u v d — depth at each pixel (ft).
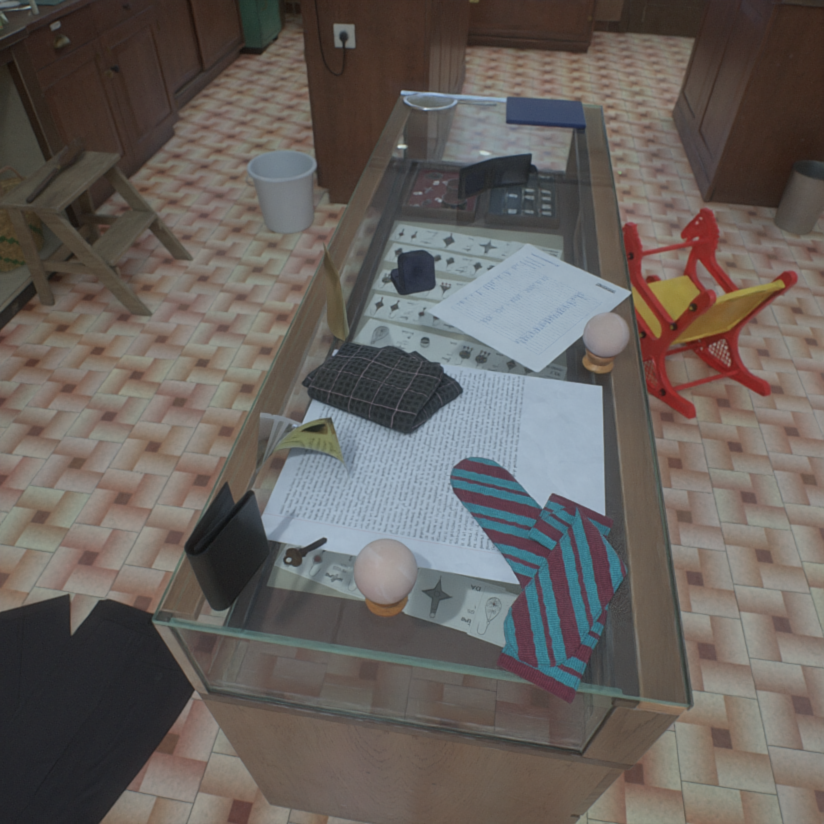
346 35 8.059
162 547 5.536
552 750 2.429
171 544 5.559
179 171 10.702
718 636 5.024
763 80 8.789
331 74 8.522
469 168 4.079
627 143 11.775
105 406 6.745
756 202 10.066
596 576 2.204
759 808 4.169
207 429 6.530
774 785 4.267
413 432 2.712
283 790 3.600
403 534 2.350
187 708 4.585
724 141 9.533
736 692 4.712
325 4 7.920
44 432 6.469
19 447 6.321
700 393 7.009
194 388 6.958
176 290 8.256
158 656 4.822
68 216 8.671
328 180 9.641
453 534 2.353
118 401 6.801
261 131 11.929
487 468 2.565
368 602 2.133
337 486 2.503
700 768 4.342
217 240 9.155
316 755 2.960
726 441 6.506
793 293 8.408
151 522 5.717
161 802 4.154
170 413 6.685
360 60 8.338
